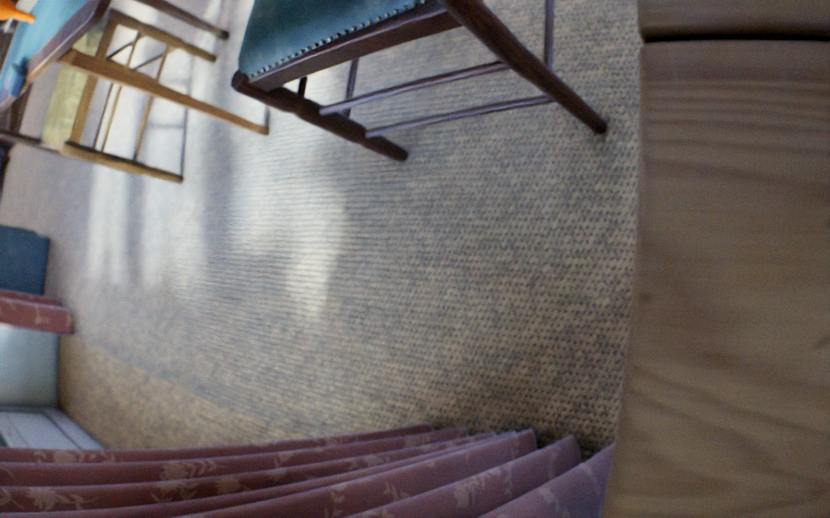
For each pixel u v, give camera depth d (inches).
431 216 43.17
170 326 59.46
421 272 42.89
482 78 42.73
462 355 40.19
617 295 35.32
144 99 72.66
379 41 26.33
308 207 49.94
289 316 49.27
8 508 9.90
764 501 3.95
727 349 4.37
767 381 4.15
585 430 34.96
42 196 96.46
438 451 27.97
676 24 4.94
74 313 76.91
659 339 4.69
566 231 37.68
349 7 25.46
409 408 41.73
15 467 12.15
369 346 44.35
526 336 38.01
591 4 38.93
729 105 4.62
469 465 27.77
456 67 44.12
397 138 45.96
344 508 19.00
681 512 4.31
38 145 54.71
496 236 40.21
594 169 37.27
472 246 41.05
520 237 39.29
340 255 47.16
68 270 80.56
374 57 48.83
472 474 27.74
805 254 4.12
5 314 63.59
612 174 36.59
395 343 43.16
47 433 65.06
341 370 45.45
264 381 49.95
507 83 41.56
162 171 59.14
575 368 35.98
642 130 5.04
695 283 4.60
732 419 4.25
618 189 36.25
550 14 31.33
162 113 68.32
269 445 26.07
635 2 37.16
